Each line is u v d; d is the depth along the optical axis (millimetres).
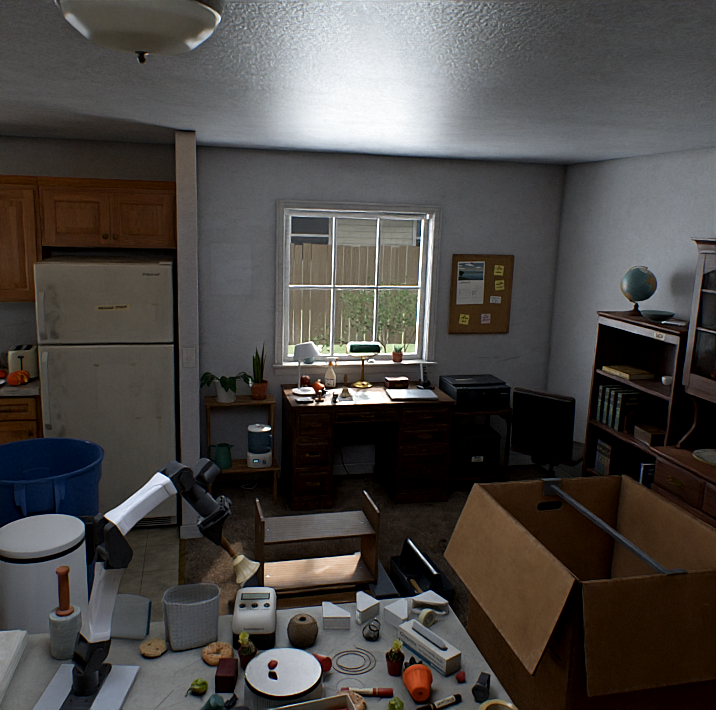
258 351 5037
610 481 2314
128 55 1979
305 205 4888
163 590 3659
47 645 2001
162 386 4156
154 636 2059
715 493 3188
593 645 1618
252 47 1835
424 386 5088
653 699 1751
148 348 4093
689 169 3974
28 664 1916
